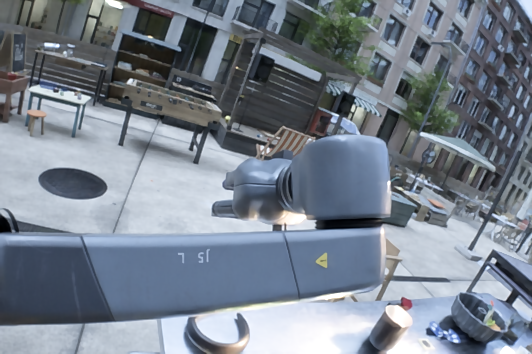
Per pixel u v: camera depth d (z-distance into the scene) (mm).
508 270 1772
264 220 379
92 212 2418
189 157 4860
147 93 3992
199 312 186
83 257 157
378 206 250
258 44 5577
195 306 183
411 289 3355
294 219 373
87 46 5664
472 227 9443
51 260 149
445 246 5742
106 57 5914
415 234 5710
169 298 177
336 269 232
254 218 382
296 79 7452
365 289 246
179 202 3272
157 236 181
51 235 154
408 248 4741
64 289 150
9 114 3514
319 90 7794
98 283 159
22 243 142
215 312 192
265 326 751
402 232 5488
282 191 335
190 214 3121
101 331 1441
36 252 145
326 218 255
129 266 169
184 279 182
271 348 684
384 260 257
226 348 595
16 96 4308
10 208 1944
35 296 141
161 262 178
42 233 174
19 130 3210
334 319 879
